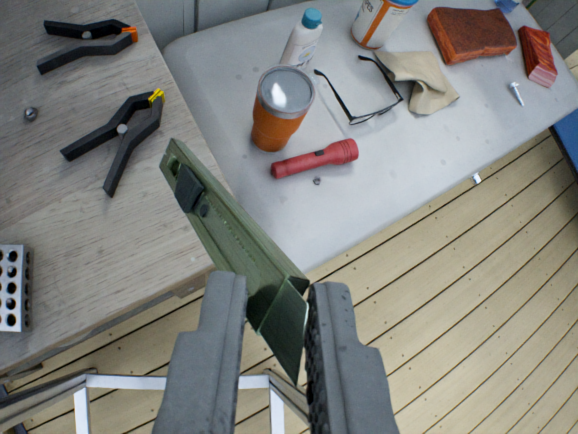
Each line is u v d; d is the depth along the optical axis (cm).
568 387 138.2
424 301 133.5
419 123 81.3
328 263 129.6
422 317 131.8
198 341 8.2
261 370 116.0
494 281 142.2
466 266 140.9
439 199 145.8
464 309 136.2
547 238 154.4
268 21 80.1
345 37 83.3
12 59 35.4
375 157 76.5
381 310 129.3
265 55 77.4
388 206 74.7
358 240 73.2
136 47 38.9
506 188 155.4
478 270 141.7
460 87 87.3
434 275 137.0
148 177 35.7
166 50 73.8
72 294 31.4
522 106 91.3
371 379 7.8
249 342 117.6
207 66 73.9
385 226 75.7
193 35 75.9
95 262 32.6
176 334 113.5
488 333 135.9
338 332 9.1
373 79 81.7
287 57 69.9
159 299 92.1
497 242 147.1
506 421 128.2
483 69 91.3
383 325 128.1
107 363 106.4
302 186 71.5
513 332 138.5
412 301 132.5
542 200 159.2
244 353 116.3
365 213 73.0
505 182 156.1
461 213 146.5
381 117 79.4
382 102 80.5
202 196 16.7
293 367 9.4
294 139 73.6
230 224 13.8
